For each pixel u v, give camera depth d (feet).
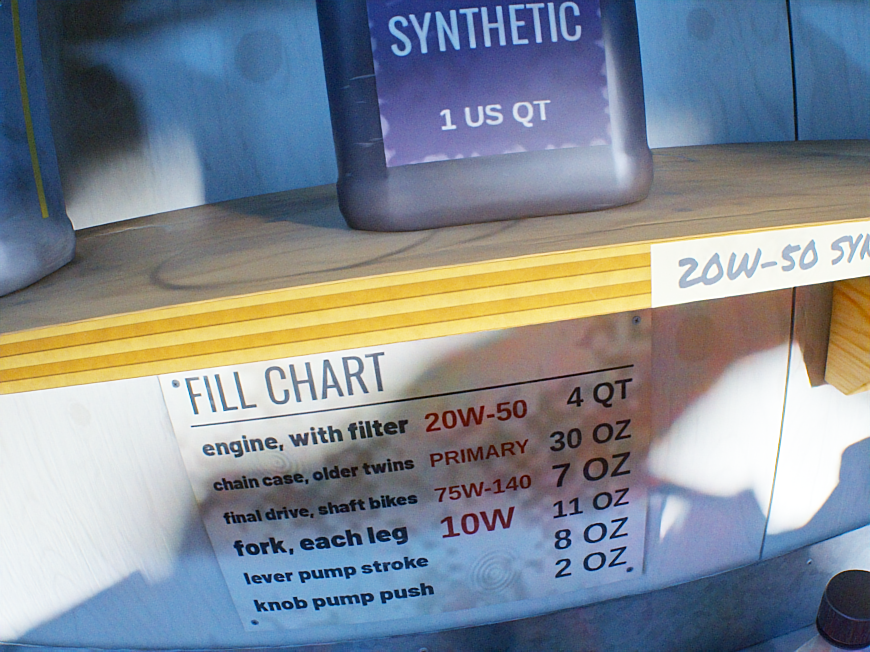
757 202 0.639
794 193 0.672
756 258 0.539
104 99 1.062
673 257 0.532
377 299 0.524
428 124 0.616
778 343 1.345
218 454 1.293
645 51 1.122
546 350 1.281
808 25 1.123
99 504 1.328
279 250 0.657
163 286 0.575
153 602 1.429
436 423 1.311
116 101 1.066
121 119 1.078
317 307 0.522
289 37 1.065
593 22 0.587
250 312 0.518
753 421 1.404
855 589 0.890
